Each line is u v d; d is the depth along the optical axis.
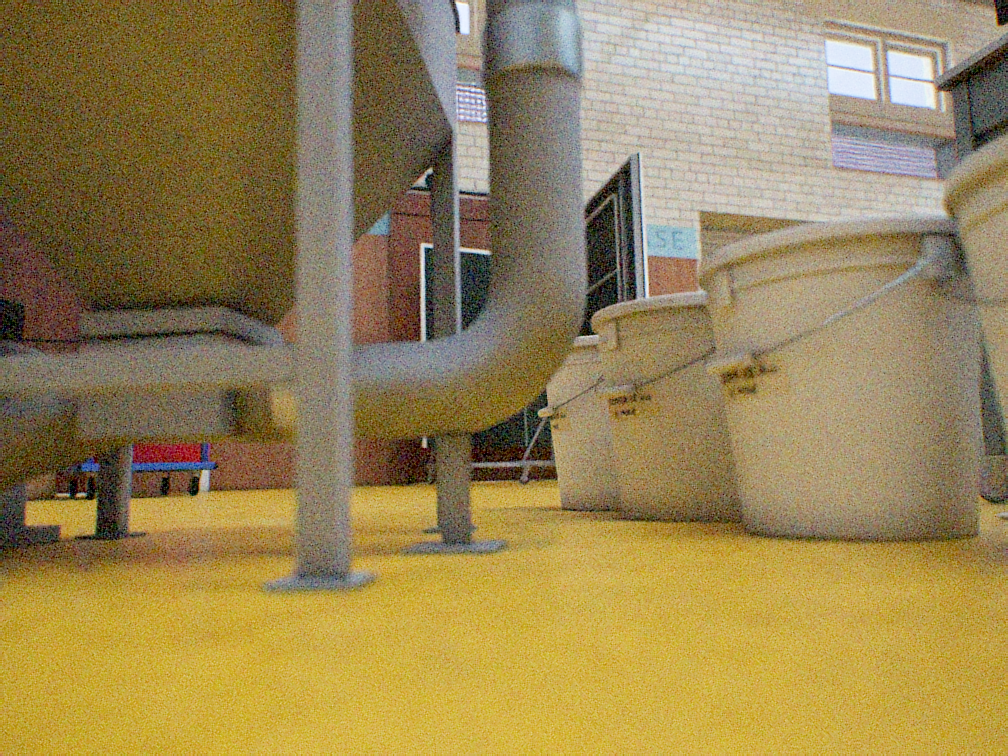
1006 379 0.695
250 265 0.866
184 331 0.846
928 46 7.941
